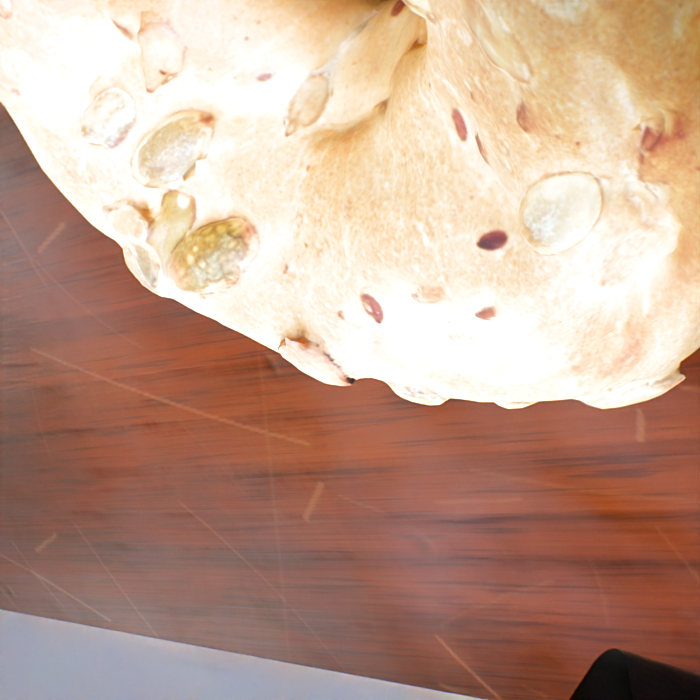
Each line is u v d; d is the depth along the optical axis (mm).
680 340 144
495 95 130
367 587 240
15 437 282
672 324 141
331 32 158
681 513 190
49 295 249
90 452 268
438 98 142
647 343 144
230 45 157
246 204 161
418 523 223
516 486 206
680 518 191
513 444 202
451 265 144
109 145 166
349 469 226
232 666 62
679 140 126
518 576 216
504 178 137
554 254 137
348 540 236
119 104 165
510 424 200
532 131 130
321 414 223
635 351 146
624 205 133
